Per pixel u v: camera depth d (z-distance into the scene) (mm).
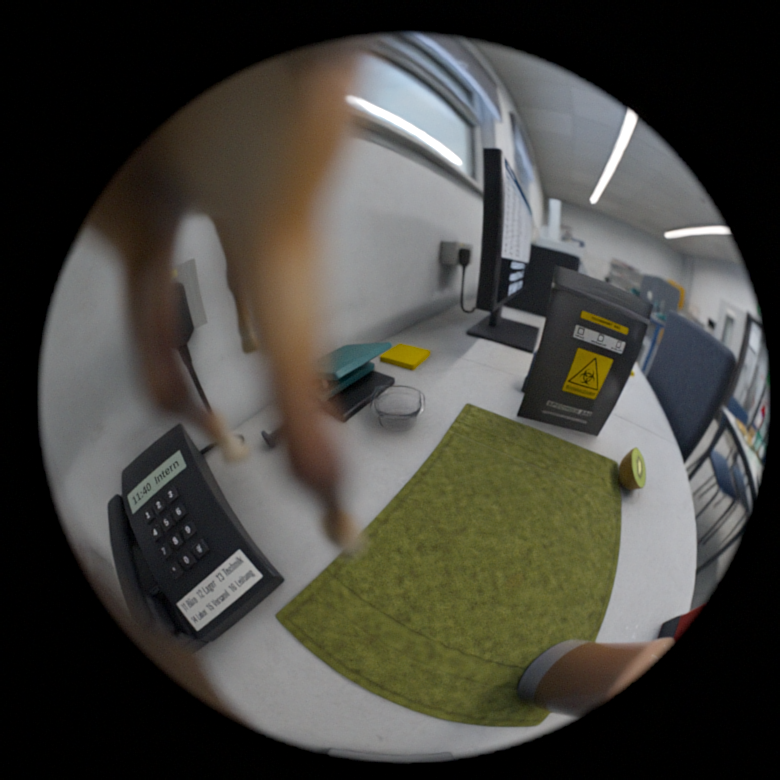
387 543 177
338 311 403
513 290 509
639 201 1223
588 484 207
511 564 152
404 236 463
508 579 141
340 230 324
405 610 126
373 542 177
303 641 93
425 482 232
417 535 183
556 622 94
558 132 819
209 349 227
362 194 316
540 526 178
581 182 1893
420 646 99
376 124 207
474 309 785
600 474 215
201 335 210
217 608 82
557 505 194
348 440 285
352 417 320
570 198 2906
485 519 193
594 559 132
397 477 241
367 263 411
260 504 201
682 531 96
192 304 153
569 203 3235
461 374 416
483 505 206
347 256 364
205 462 214
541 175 2341
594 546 144
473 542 175
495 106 389
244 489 212
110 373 100
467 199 631
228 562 117
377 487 230
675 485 160
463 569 154
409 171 367
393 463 257
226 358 254
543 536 169
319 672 72
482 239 312
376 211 364
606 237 3137
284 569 149
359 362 295
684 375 254
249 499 203
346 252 358
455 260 608
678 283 2140
